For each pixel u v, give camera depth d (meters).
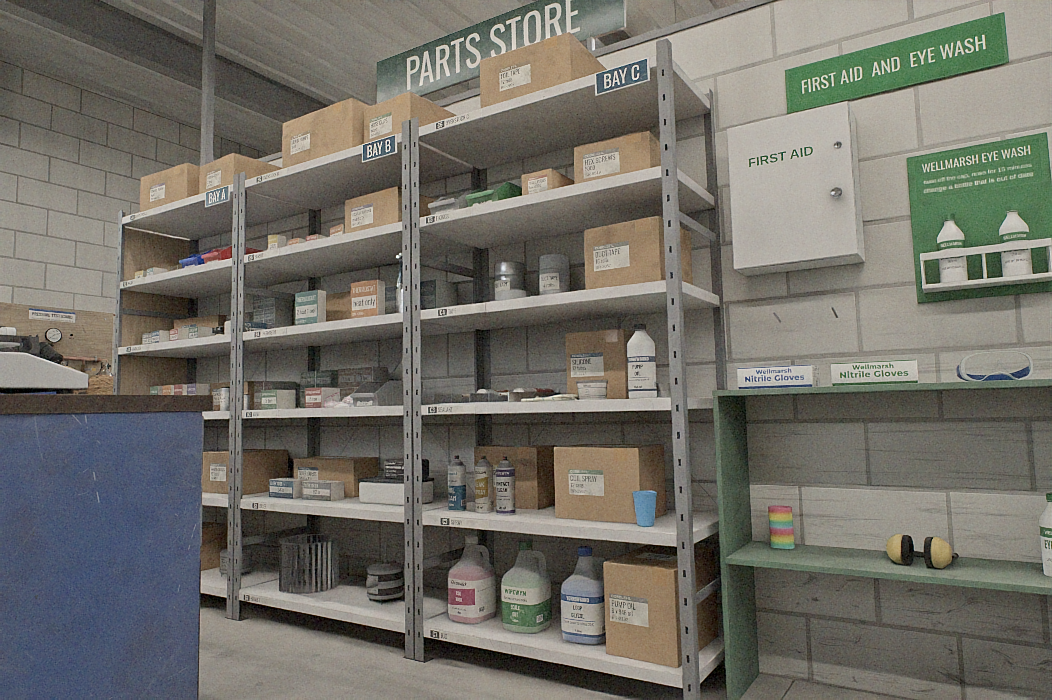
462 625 2.425
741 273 2.288
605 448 2.221
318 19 4.579
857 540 2.118
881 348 2.117
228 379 3.807
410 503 2.492
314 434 3.402
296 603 2.772
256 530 3.602
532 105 2.350
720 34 2.452
